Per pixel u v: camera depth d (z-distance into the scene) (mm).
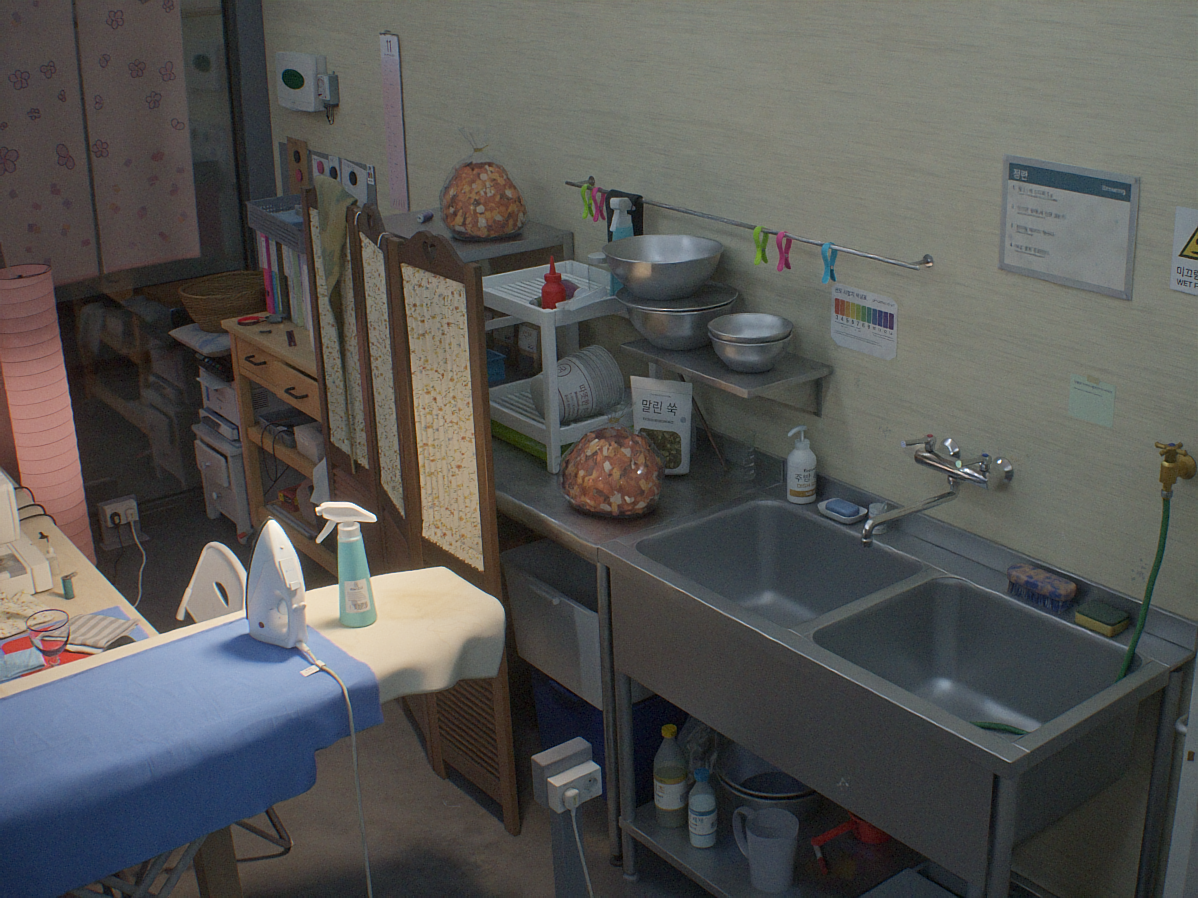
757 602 3648
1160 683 2794
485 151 4462
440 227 4254
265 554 2872
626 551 3315
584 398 3822
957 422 3236
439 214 4427
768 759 3035
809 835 3510
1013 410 3107
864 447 3478
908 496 3402
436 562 3772
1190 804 2440
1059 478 3051
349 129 5117
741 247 3657
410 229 4231
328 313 4268
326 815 3873
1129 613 2964
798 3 3323
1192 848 2466
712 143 3654
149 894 2906
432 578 3248
